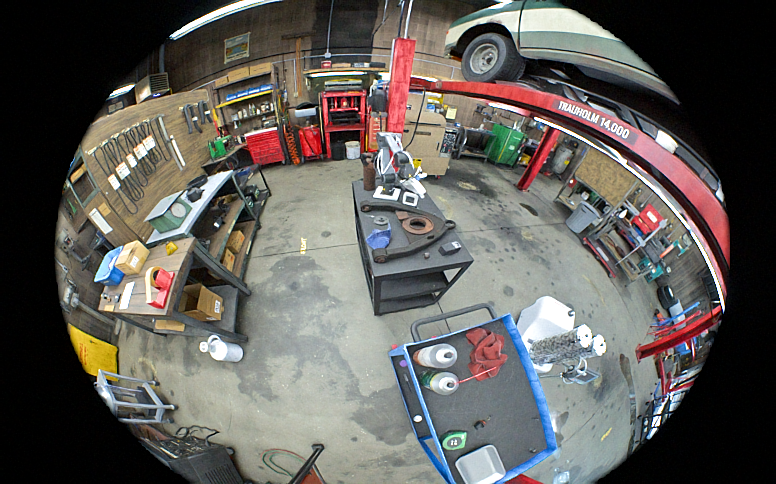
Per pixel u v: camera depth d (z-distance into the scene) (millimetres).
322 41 1313
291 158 3280
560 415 730
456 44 828
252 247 1763
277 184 2656
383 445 719
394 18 1010
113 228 352
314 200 2375
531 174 2904
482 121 3448
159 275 469
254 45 889
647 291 1696
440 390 334
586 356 647
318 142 2979
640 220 2137
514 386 450
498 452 261
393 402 975
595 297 1623
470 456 262
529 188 3441
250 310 1312
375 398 988
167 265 603
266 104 2081
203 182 1076
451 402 427
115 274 365
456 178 3170
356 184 1192
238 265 1443
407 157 786
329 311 1413
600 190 2040
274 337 1200
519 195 3087
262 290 1455
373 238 827
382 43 1578
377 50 1718
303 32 957
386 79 2154
